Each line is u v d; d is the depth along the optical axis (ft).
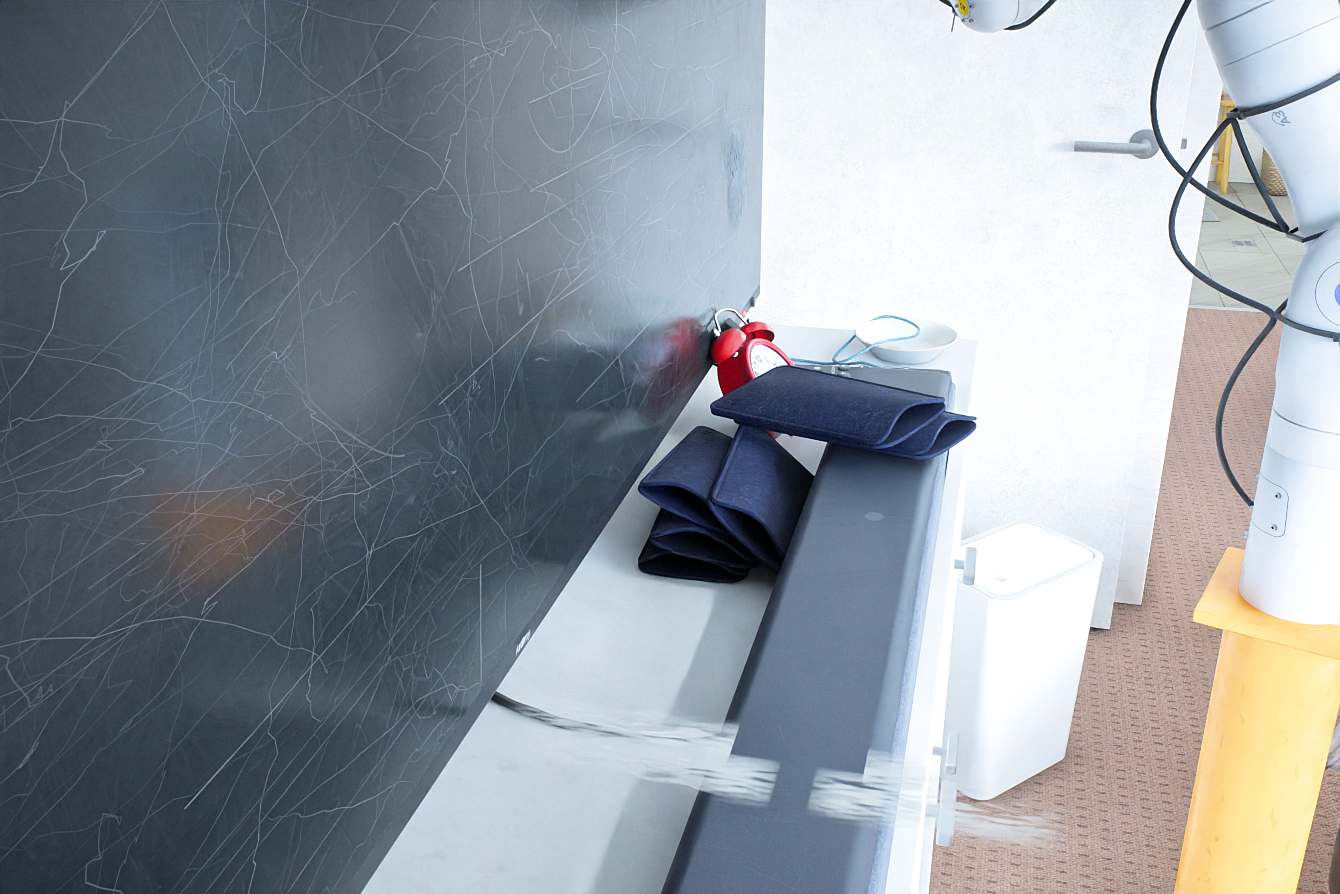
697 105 3.352
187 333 1.312
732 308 4.051
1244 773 3.769
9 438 1.085
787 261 8.378
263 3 1.390
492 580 2.221
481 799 2.340
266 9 1.396
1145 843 6.843
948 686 7.084
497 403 2.167
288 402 1.515
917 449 3.073
